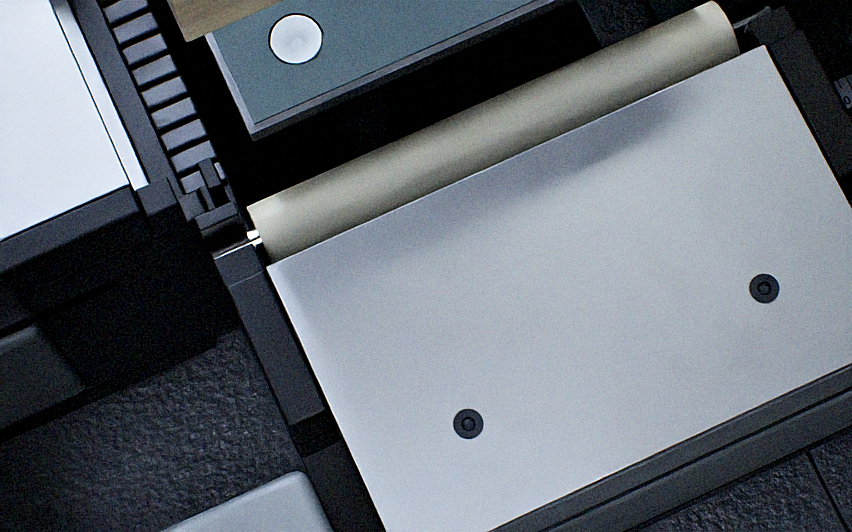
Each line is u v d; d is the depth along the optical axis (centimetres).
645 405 84.3
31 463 110.0
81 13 95.3
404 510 83.4
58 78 88.3
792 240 85.9
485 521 83.3
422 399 84.5
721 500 108.8
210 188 88.0
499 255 86.0
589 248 86.0
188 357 110.3
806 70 87.7
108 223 86.7
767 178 86.6
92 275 91.5
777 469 109.1
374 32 87.9
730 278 85.5
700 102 87.5
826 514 108.5
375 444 84.1
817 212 86.2
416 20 88.0
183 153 93.8
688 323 85.1
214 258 89.0
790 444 101.9
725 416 84.1
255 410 110.5
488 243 86.1
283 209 88.6
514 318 85.3
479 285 85.7
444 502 83.5
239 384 110.8
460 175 89.5
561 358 84.8
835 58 112.0
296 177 186.5
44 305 92.3
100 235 87.3
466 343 85.1
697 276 85.6
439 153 89.1
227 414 110.4
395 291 85.7
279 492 83.7
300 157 111.9
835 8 103.6
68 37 95.3
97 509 109.3
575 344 85.0
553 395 84.5
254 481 109.5
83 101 88.0
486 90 188.2
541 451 83.9
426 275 85.8
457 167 89.3
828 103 87.4
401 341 85.2
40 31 88.9
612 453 83.8
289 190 89.4
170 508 109.2
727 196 86.4
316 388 84.8
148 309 99.5
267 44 87.9
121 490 109.5
